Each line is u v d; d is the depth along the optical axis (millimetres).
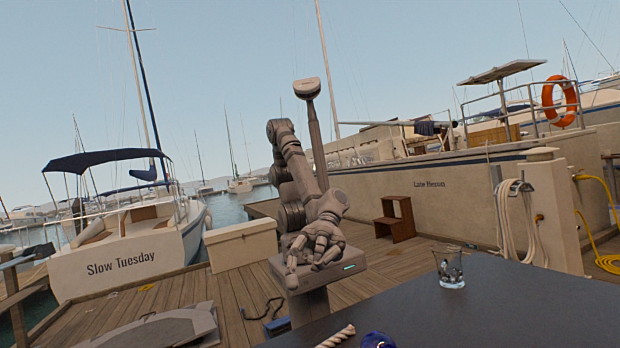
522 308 697
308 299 1004
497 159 2971
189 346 2093
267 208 9942
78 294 4640
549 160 2097
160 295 3290
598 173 2949
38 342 2620
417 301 810
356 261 1017
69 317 3092
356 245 3930
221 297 2938
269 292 2860
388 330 700
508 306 715
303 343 705
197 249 6745
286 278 533
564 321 626
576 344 555
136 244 5011
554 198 2049
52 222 4553
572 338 573
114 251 4874
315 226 632
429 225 3923
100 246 4797
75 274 4639
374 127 6541
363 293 2502
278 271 1002
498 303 735
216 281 3440
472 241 3142
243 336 2143
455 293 819
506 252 1860
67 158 4980
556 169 2066
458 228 3508
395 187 4440
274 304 2580
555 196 2044
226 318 2469
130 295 3461
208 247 3697
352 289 2615
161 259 5156
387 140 5525
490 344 594
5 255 2450
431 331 668
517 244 2927
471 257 1050
